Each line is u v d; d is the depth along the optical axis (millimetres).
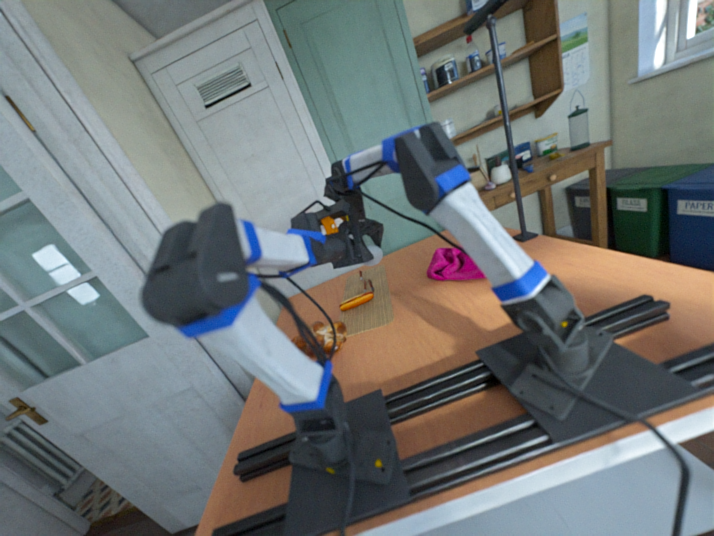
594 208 1630
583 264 664
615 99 1802
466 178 390
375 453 390
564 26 1654
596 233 1687
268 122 1205
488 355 478
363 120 1249
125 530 1424
